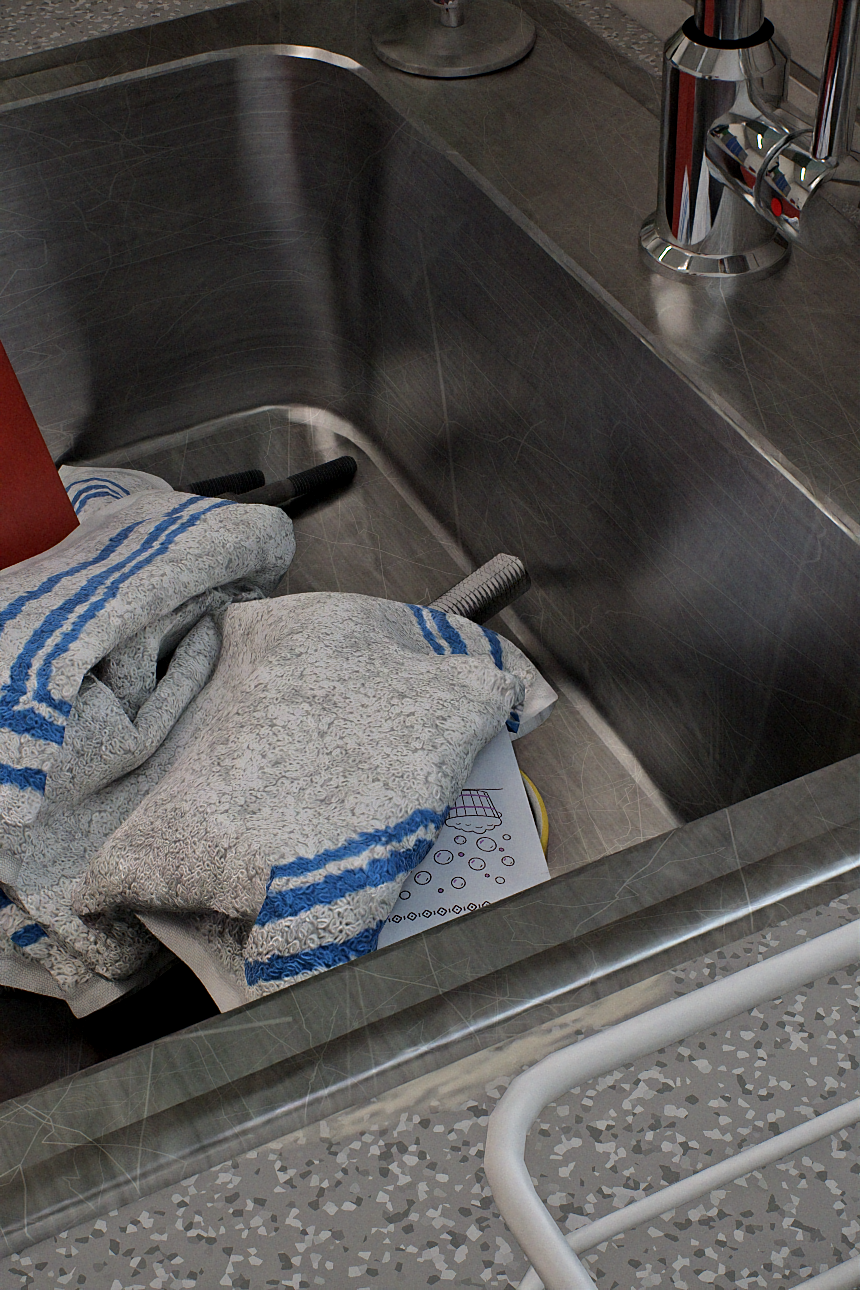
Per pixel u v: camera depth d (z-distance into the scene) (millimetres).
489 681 672
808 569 658
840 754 671
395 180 860
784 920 522
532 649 852
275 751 644
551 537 819
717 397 684
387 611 737
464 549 896
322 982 509
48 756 695
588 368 753
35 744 694
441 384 874
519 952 514
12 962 709
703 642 732
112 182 886
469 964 512
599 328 738
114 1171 469
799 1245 454
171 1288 452
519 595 842
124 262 909
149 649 751
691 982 508
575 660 830
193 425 969
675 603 743
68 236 890
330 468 932
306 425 973
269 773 637
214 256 927
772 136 676
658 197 734
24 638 714
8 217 874
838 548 640
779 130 676
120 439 956
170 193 901
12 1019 722
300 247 931
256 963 597
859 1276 422
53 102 856
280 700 661
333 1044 495
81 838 724
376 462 949
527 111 829
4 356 792
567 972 507
